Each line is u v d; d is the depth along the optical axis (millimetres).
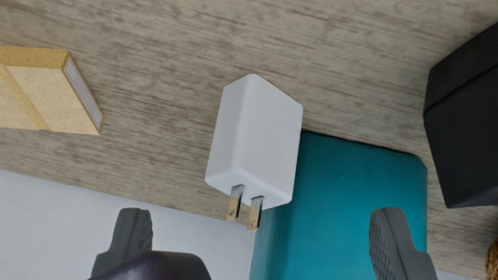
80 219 441
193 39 278
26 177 447
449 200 235
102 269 200
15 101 327
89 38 290
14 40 301
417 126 309
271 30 264
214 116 332
